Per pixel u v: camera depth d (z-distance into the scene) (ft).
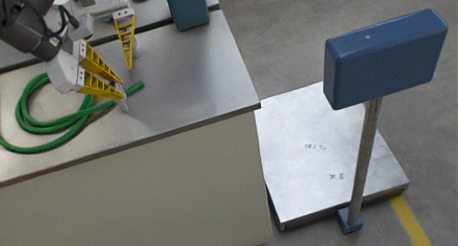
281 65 6.491
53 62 2.341
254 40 6.879
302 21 6.969
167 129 2.732
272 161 5.260
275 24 7.020
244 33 7.004
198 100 2.832
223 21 3.238
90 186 3.062
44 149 2.767
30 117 2.921
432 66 2.919
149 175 3.142
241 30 7.055
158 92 2.923
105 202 3.255
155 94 2.917
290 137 5.420
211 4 3.372
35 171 2.698
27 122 2.940
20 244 3.387
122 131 2.775
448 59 6.100
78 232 3.471
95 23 3.445
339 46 2.698
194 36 3.190
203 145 3.039
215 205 3.701
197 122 2.738
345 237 4.869
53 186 2.957
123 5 2.667
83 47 2.571
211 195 3.564
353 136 5.296
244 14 7.268
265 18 7.136
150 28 3.375
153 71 3.044
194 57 3.065
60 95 3.041
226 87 2.861
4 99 3.100
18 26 2.176
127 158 2.934
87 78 2.524
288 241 4.937
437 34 2.692
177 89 2.914
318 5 7.131
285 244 4.922
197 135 2.941
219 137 3.018
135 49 3.102
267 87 6.286
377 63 2.753
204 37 3.168
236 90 2.834
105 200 3.235
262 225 4.216
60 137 2.777
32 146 2.812
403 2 6.883
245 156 3.270
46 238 3.417
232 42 3.096
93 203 3.225
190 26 3.212
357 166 3.879
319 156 5.205
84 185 3.036
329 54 2.737
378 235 4.828
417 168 5.221
